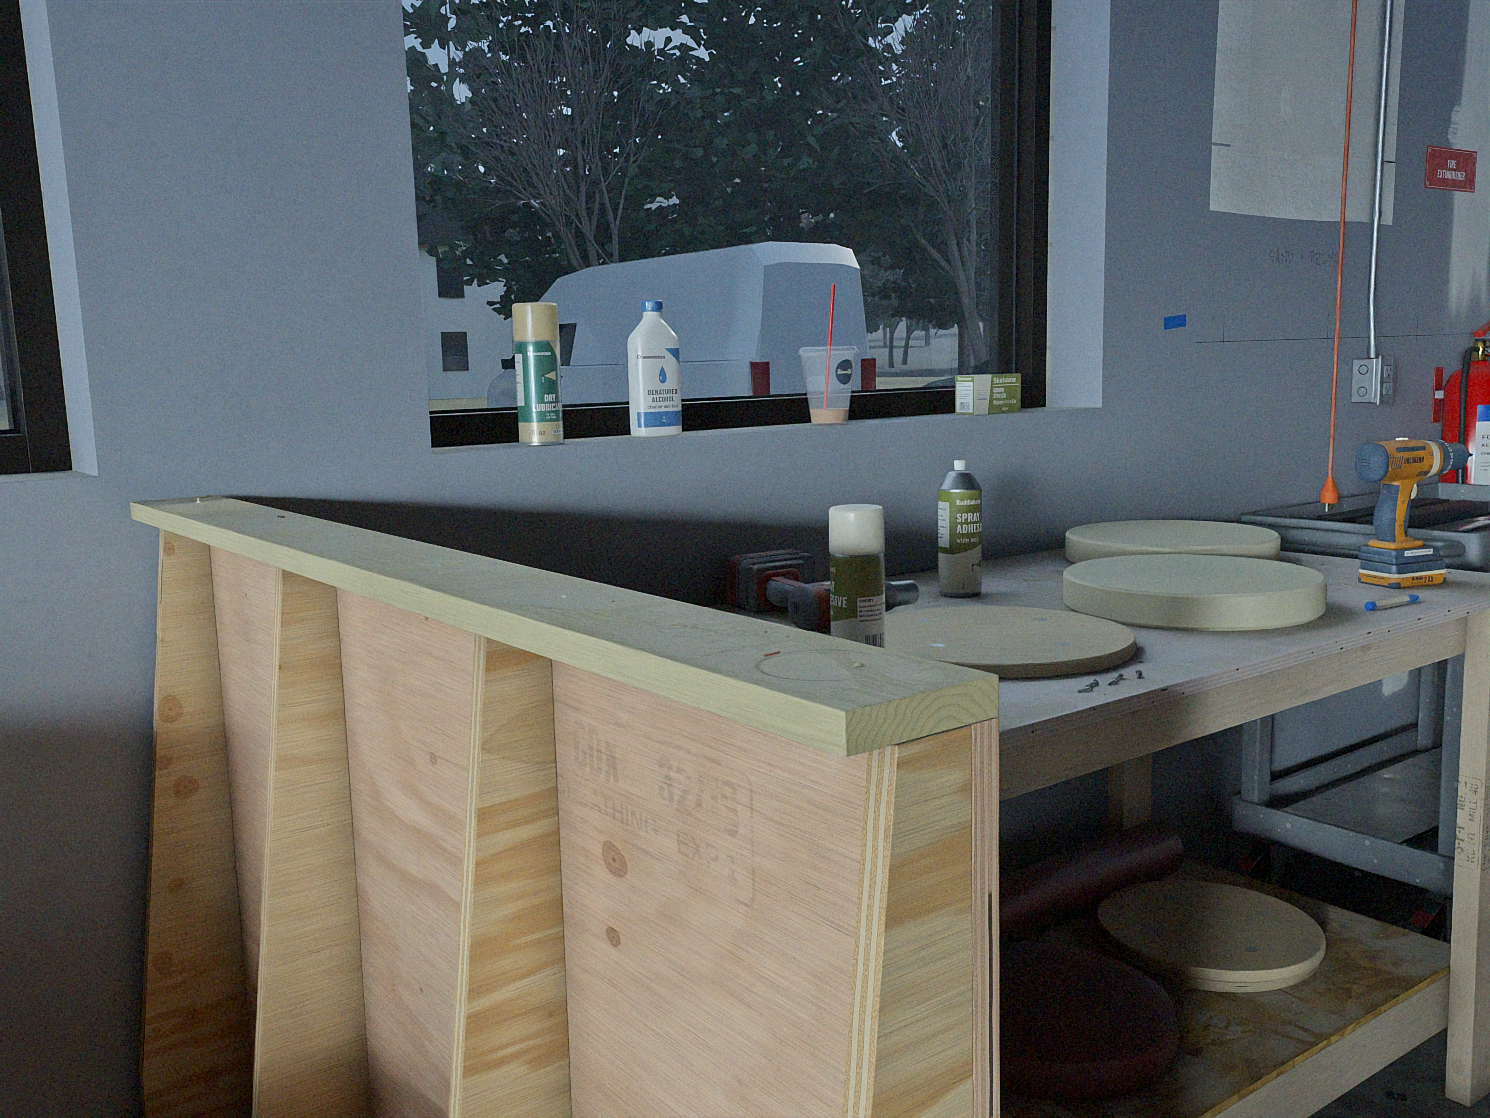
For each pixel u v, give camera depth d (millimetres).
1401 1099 2148
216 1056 1615
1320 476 3072
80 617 1499
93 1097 1564
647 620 742
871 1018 575
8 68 1523
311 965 1248
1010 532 2442
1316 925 2195
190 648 1545
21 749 1477
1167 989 2062
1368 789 2984
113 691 1528
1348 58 2952
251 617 1446
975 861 601
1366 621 1779
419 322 1704
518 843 902
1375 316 3097
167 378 1528
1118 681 1483
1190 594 1742
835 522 1508
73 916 1528
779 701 576
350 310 1648
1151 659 1594
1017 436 2426
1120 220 2539
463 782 1043
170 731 1541
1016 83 2582
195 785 1565
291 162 1588
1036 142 2573
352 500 1674
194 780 1563
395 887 1186
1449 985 2127
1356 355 3110
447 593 848
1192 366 2729
